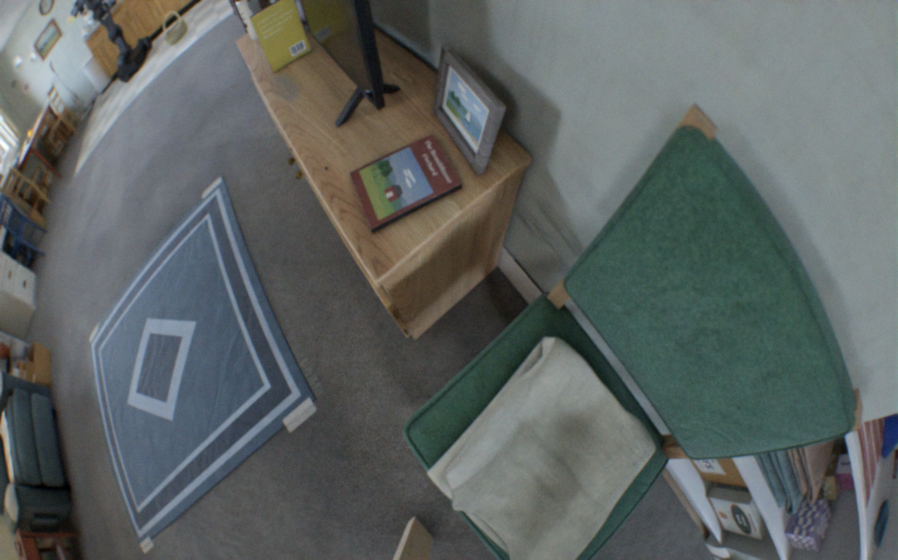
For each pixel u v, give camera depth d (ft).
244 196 4.205
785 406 0.681
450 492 1.512
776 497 1.316
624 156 1.426
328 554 2.632
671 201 0.900
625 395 1.737
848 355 0.544
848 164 0.386
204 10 7.752
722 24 0.617
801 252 0.722
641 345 1.350
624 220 1.139
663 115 1.089
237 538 2.589
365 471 2.987
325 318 3.559
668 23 0.806
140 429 2.916
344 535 2.725
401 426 3.157
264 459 2.978
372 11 2.582
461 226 2.120
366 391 3.281
